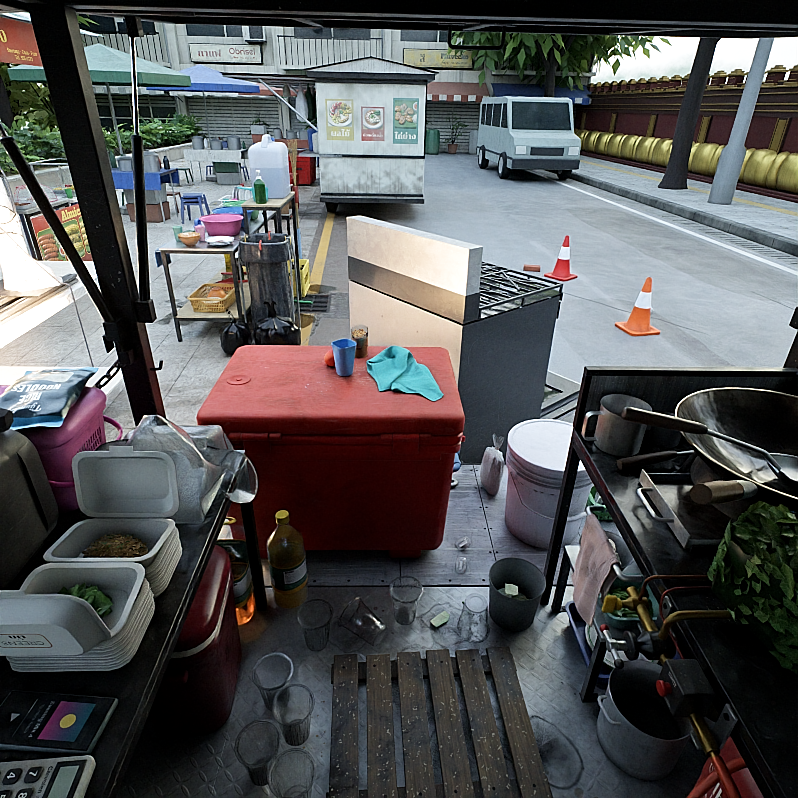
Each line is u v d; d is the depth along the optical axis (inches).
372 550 68.94
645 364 155.30
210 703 46.38
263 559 67.22
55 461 39.98
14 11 35.02
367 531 64.02
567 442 68.09
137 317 45.67
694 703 28.73
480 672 53.06
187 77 311.67
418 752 46.37
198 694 45.08
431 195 443.64
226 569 48.05
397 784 45.21
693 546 36.73
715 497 26.43
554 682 53.53
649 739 43.14
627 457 45.34
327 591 62.99
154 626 33.77
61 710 28.62
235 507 61.61
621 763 46.06
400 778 45.62
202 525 41.91
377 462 58.68
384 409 56.81
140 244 44.81
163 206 324.57
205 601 44.28
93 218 41.31
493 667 53.56
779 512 31.03
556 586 59.93
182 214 317.71
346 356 61.77
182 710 45.89
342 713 49.22
